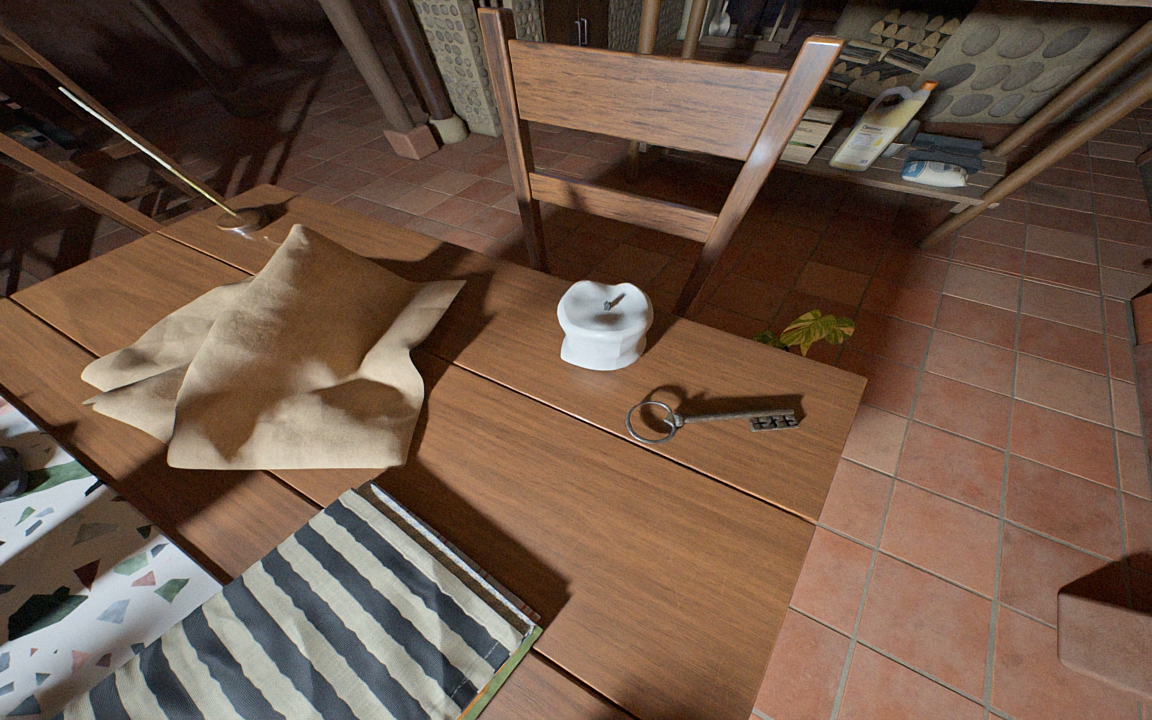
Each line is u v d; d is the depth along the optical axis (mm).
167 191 1802
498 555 194
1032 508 835
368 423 227
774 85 294
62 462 230
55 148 1150
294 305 234
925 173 1170
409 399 249
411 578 178
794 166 1301
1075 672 669
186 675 158
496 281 321
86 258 1499
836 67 2019
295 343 233
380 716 149
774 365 260
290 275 232
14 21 2109
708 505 205
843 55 1992
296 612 171
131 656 171
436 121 1917
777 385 250
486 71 1728
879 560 783
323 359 244
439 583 176
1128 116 1963
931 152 1274
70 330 301
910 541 803
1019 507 837
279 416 229
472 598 172
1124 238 1377
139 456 233
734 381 253
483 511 207
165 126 2278
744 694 159
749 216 1535
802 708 652
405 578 178
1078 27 1553
